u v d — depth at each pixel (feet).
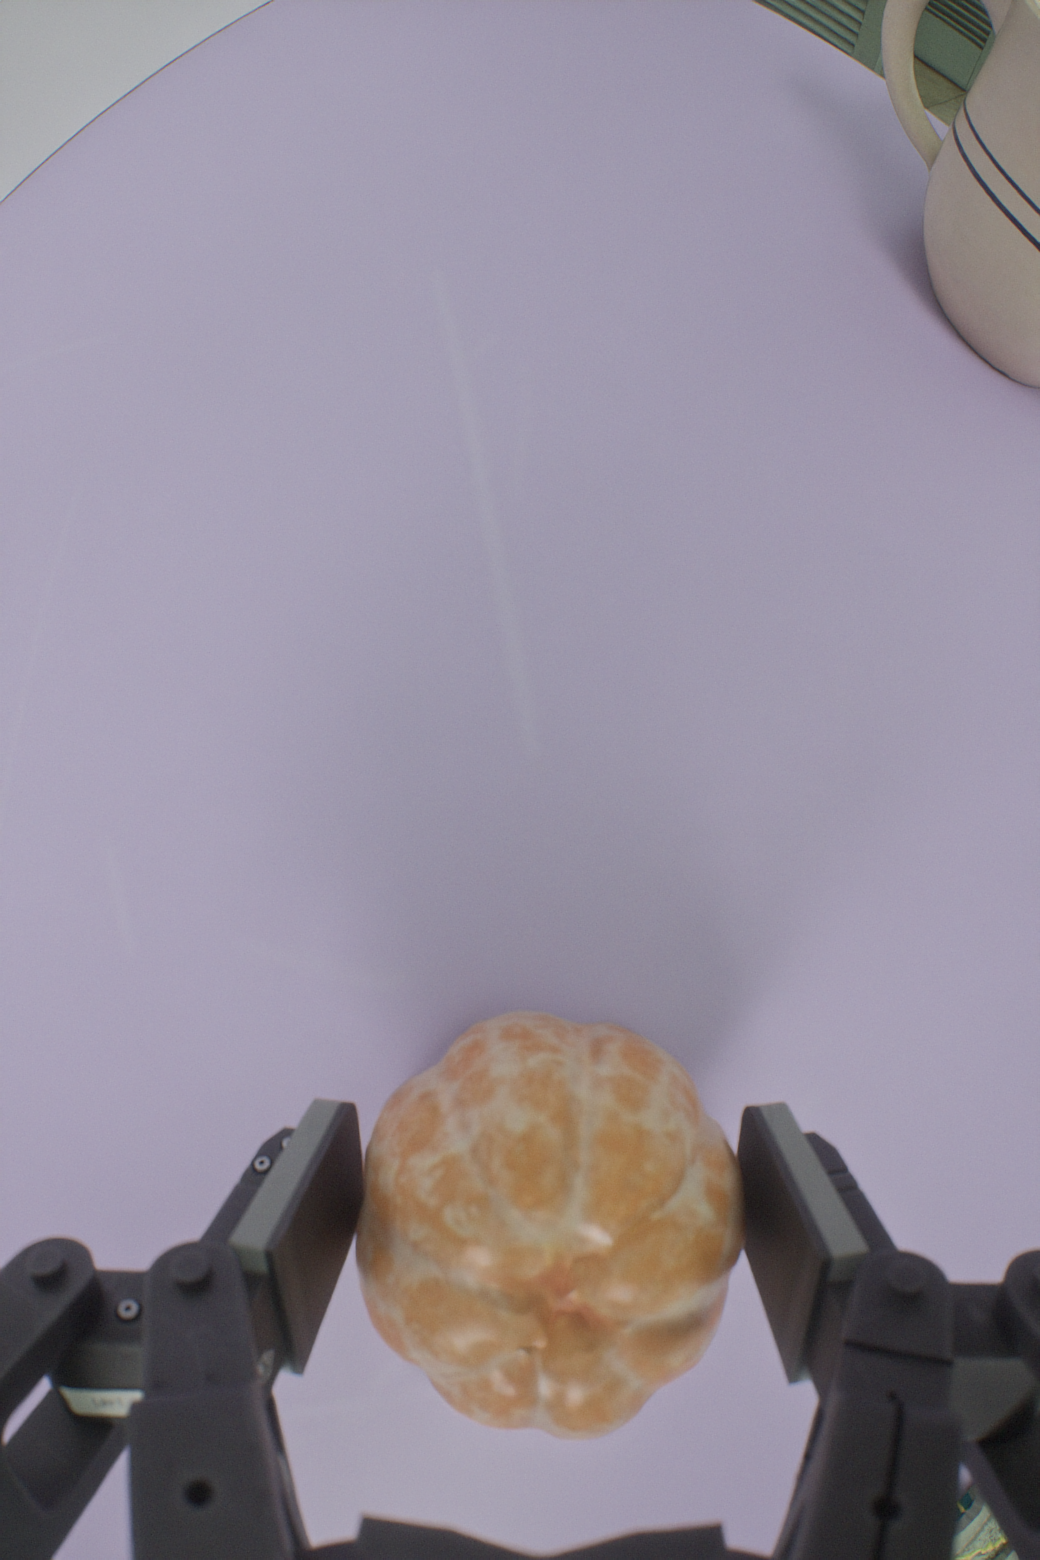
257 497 0.514
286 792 0.469
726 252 0.539
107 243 0.605
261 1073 0.435
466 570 0.490
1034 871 0.426
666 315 0.526
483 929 0.445
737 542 0.484
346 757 0.471
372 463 0.512
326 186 0.587
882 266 0.533
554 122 0.589
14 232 0.643
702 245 0.542
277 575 0.499
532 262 0.545
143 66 0.672
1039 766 0.440
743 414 0.504
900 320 0.520
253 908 0.455
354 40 0.659
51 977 0.453
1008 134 0.312
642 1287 0.232
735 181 0.560
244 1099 0.432
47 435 0.551
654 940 0.438
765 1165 0.275
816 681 0.462
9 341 0.590
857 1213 0.234
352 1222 0.308
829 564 0.477
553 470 0.502
